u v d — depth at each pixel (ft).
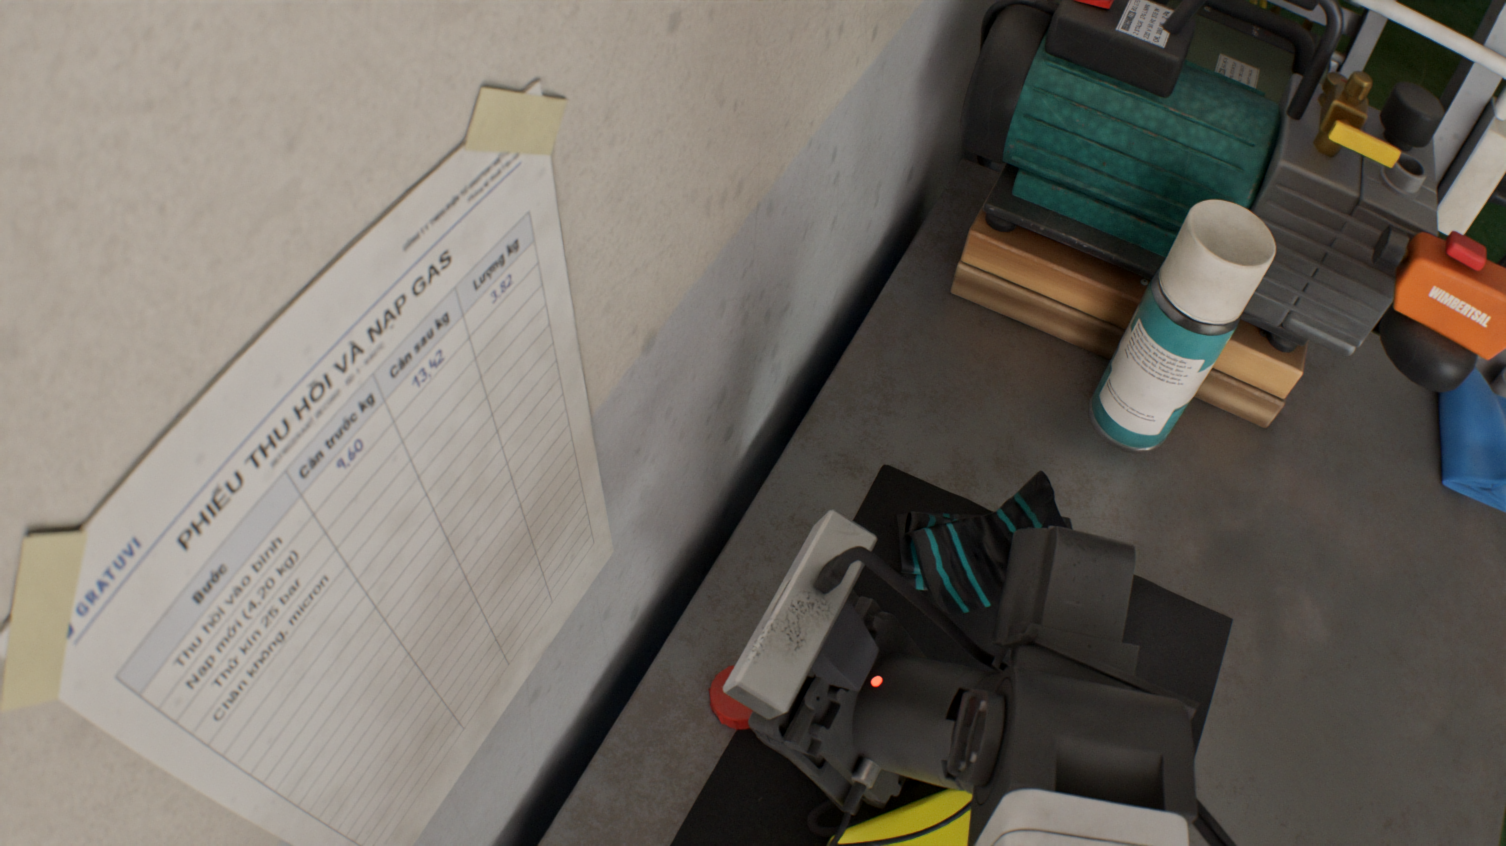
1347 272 1.964
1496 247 7.167
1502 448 2.266
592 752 2.110
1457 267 1.595
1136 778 0.997
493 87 0.851
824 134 1.832
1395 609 2.061
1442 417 2.382
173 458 0.647
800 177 1.807
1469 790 1.777
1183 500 2.224
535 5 0.852
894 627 1.518
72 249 0.503
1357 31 4.038
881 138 2.250
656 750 1.817
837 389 2.364
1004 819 0.951
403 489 0.973
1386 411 2.425
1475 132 2.319
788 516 2.148
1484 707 1.901
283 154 0.648
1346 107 1.781
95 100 0.477
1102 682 1.221
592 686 1.905
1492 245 7.176
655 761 1.803
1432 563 2.139
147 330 0.588
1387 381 2.491
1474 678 1.947
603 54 1.000
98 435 0.575
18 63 0.414
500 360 1.058
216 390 0.667
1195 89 2.026
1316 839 1.731
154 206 0.555
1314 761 1.837
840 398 2.349
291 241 0.693
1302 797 1.789
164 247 0.577
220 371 0.672
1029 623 1.247
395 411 0.906
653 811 1.744
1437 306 1.651
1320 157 1.889
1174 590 2.080
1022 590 1.345
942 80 2.611
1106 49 1.979
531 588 1.398
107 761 0.669
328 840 1.080
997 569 2.026
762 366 2.108
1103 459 2.283
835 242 2.252
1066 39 2.009
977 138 2.234
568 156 1.025
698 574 2.347
